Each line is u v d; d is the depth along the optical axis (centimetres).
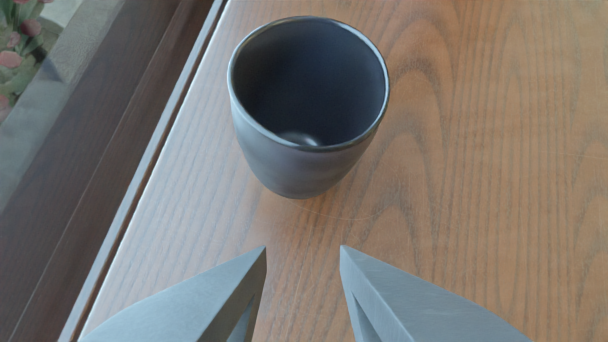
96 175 61.4
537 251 30.2
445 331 7.8
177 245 28.1
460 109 34.7
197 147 31.2
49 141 66.7
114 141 63.8
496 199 31.6
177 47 71.9
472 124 34.2
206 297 9.5
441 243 29.8
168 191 29.6
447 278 28.8
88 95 70.7
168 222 28.7
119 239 58.7
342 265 13.9
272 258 28.3
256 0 37.6
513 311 28.3
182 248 28.1
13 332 52.2
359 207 30.4
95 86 71.5
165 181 29.9
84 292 54.7
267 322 26.7
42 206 62.4
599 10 41.0
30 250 59.7
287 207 29.9
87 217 58.7
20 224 61.0
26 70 90.9
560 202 32.0
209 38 74.6
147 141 64.3
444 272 29.0
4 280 57.8
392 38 37.2
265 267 14.2
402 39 37.2
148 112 66.3
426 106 34.5
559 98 36.1
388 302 9.2
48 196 63.1
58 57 73.2
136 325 8.0
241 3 37.3
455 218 30.7
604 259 30.4
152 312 8.6
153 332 7.8
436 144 33.1
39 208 62.2
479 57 37.2
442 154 32.8
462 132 33.8
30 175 64.1
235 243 28.5
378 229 29.8
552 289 29.2
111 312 26.1
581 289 29.4
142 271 27.3
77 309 53.8
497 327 7.8
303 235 29.2
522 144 33.8
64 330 52.7
